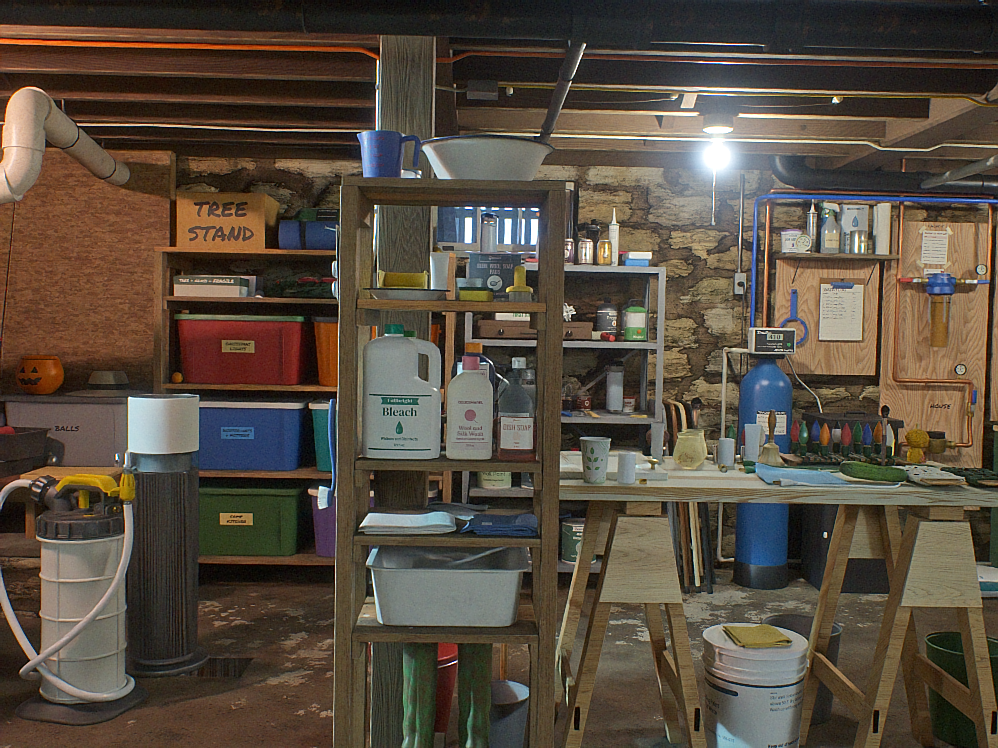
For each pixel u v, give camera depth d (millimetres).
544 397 2306
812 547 5004
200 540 4774
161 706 3282
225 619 4246
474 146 2322
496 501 5276
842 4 2019
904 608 2598
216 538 4775
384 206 2703
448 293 4681
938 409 5235
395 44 2685
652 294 5263
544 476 2307
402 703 2763
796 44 2032
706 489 2534
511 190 2297
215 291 4713
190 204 4700
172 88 3844
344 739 2323
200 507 4754
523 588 4843
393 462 2299
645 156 5213
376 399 2310
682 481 2625
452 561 2628
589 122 4301
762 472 2761
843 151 4749
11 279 4966
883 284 5212
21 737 3019
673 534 4800
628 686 3550
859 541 3121
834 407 5312
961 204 5260
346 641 2313
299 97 3856
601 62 3445
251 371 4748
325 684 3510
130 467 3214
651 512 2554
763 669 2773
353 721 2632
